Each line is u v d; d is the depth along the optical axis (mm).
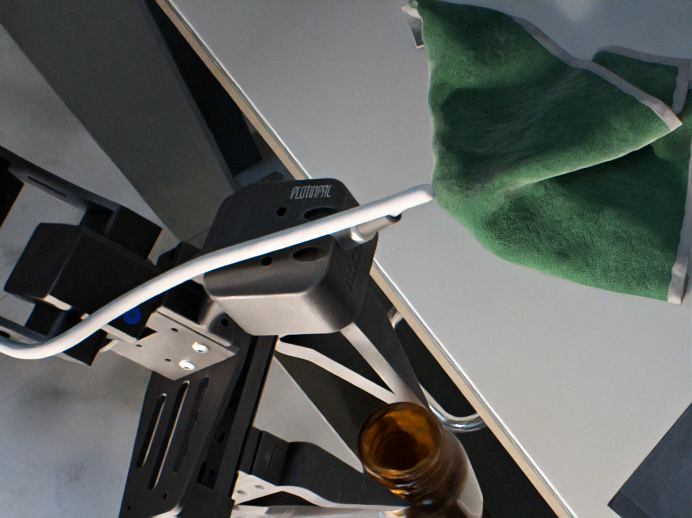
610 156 865
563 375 834
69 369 960
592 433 821
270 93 907
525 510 1443
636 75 897
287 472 545
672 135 887
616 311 849
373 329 593
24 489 929
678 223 865
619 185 871
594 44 919
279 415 947
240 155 1567
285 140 894
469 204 852
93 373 959
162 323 511
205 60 944
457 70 897
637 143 869
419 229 871
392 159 889
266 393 953
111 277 494
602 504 805
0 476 933
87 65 1930
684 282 852
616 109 870
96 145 1024
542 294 854
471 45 901
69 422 946
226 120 1507
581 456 815
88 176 1015
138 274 500
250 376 547
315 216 476
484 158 870
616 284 848
